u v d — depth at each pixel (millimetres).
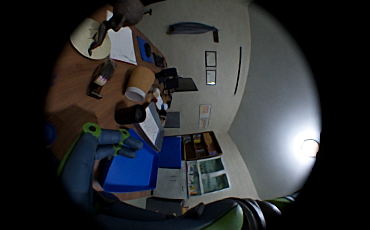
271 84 517
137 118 138
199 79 1176
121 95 164
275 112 545
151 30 523
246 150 1295
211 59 905
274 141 547
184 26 468
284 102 355
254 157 977
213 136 2121
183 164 1351
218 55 843
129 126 195
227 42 641
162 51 814
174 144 771
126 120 138
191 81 935
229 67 966
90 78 58
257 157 888
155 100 390
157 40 669
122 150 55
